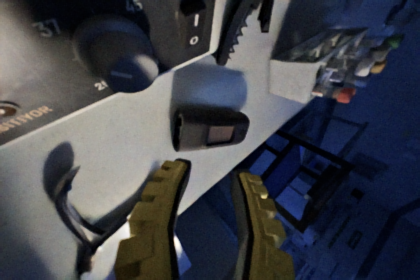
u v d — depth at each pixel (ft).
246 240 0.232
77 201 0.494
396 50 7.106
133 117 0.477
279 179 4.580
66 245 0.544
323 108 10.664
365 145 10.893
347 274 10.680
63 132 0.389
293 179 14.623
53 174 0.419
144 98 0.470
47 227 0.475
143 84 0.208
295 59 0.677
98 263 0.682
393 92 8.053
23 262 0.481
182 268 1.985
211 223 4.249
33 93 0.175
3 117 0.173
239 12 0.494
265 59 0.718
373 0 1.123
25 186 0.394
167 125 0.564
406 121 8.340
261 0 0.520
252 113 0.861
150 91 0.471
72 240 0.549
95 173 0.487
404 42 6.784
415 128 8.220
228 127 0.627
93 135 0.434
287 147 3.864
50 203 0.449
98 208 0.552
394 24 1.483
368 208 12.999
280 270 0.188
